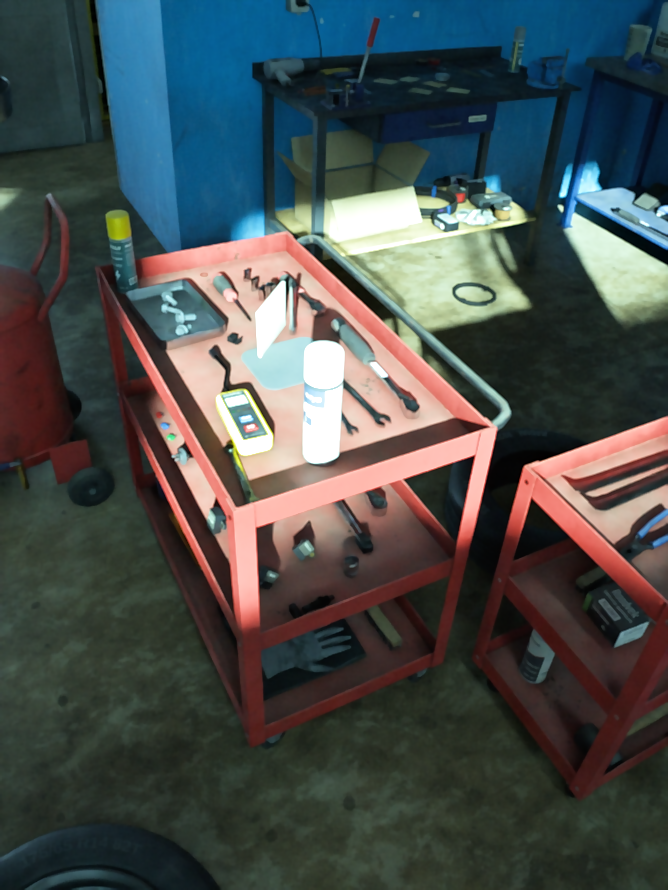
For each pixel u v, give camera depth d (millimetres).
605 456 1512
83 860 1356
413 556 1600
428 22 3320
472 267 3683
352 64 3251
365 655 1781
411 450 1349
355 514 1691
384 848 1559
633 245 3985
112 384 2805
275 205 3521
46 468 2431
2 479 2382
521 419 2741
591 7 3663
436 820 1609
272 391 1471
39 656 1885
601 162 4330
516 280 3597
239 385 1482
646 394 2900
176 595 2057
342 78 3099
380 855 1547
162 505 2158
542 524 2327
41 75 4506
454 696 1850
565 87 3168
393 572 1564
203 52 2956
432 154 3758
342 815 1610
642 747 1632
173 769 1674
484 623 1701
